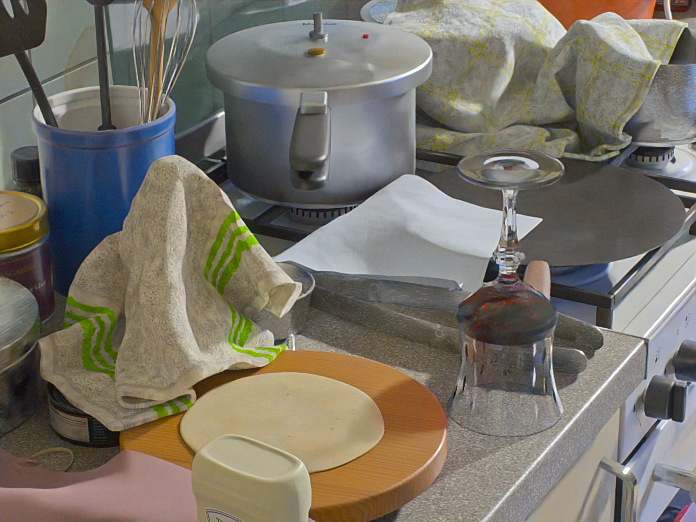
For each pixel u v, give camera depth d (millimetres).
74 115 1583
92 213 1512
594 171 1752
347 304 1508
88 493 1189
